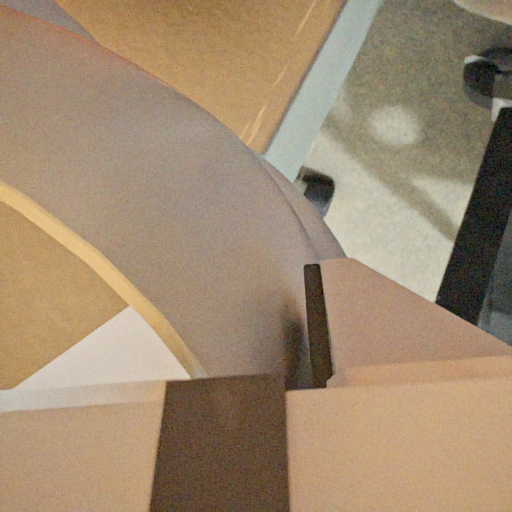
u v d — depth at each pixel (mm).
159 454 51
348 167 1682
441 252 1762
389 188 1683
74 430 55
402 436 53
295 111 487
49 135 84
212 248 95
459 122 1505
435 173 1612
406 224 1739
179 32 489
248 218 112
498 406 54
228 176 114
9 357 370
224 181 111
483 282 1074
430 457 51
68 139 86
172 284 83
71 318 384
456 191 1625
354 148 1640
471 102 1465
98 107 95
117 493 51
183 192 97
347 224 1803
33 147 81
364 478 50
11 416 57
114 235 80
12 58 92
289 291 114
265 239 114
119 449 54
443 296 1069
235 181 115
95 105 95
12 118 82
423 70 1454
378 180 1678
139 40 482
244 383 56
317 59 494
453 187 1621
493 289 1478
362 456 52
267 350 97
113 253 78
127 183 88
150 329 95
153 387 77
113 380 85
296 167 580
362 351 86
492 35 1358
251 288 101
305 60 488
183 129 111
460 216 1669
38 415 57
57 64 98
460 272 1088
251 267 104
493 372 75
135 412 56
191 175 102
